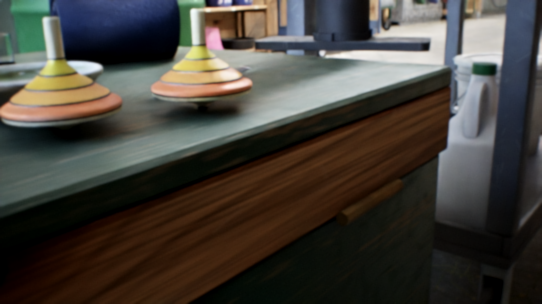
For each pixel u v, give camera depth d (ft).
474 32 23.531
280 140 0.967
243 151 0.894
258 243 0.968
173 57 1.910
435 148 1.545
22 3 4.845
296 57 1.821
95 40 1.698
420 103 1.412
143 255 0.763
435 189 1.634
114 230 0.716
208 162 0.834
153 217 0.766
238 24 16.236
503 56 2.616
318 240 1.152
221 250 0.892
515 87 2.613
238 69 1.450
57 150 0.810
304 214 1.069
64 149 0.814
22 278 0.624
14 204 0.609
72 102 0.837
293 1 3.329
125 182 0.718
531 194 3.697
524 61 2.557
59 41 0.869
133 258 0.750
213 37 14.289
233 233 0.909
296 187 1.031
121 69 1.648
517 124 2.650
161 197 0.780
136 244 0.750
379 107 1.238
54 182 0.672
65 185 0.660
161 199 0.778
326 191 1.119
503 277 2.957
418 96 1.403
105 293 0.722
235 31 16.396
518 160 2.692
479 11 32.382
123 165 0.732
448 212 3.221
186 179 0.804
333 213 1.156
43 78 0.861
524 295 3.572
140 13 1.733
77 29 1.654
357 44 1.938
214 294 0.917
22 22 4.932
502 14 37.349
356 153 1.190
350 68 1.547
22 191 0.643
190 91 0.968
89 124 0.966
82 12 1.651
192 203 0.822
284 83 1.329
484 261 2.929
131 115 1.028
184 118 0.992
